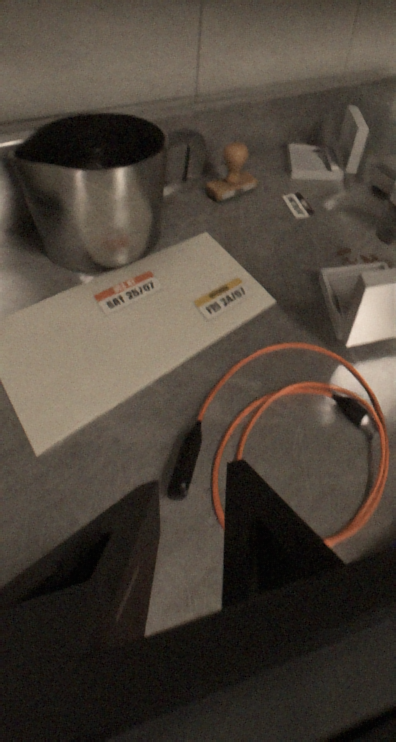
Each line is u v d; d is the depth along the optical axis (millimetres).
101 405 318
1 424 296
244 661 55
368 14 797
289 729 52
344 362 399
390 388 391
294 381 374
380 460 327
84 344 353
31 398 311
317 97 727
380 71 916
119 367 345
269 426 338
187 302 412
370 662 58
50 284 395
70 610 59
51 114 456
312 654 58
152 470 295
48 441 292
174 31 520
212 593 252
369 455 338
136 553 81
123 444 303
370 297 372
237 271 460
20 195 431
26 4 398
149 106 539
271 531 93
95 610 60
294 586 63
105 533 84
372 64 880
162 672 54
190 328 389
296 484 309
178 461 292
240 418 334
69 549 80
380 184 661
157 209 440
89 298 390
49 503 267
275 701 54
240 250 492
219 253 476
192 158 493
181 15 518
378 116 916
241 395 353
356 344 404
